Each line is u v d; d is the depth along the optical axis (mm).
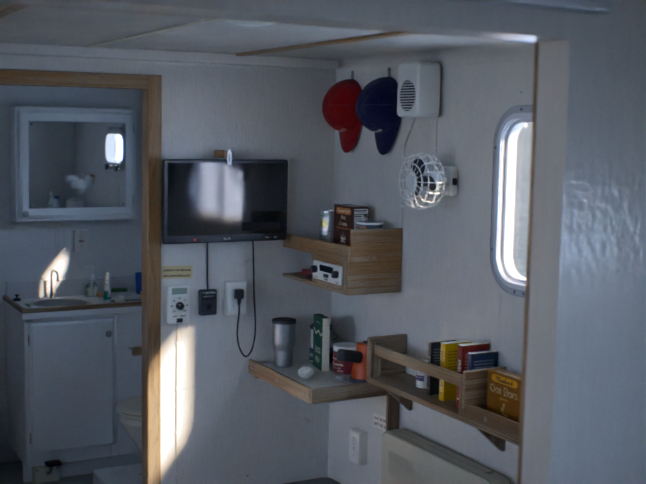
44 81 3291
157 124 3487
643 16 1159
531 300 1180
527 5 1051
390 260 3434
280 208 3658
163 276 3564
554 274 1144
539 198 1162
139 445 4697
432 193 3069
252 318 3745
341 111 3623
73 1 858
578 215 1141
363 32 2657
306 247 3608
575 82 1120
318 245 3529
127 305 5124
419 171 3146
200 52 3434
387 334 3555
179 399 3639
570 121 1122
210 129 3594
